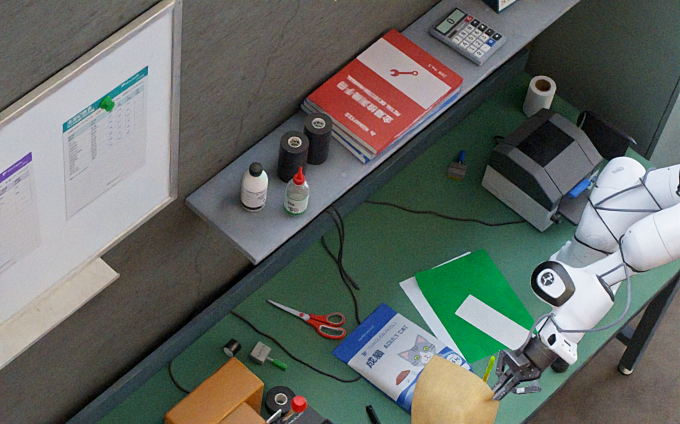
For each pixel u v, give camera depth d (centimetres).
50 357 336.1
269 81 328.4
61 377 347.1
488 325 382.5
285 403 365.7
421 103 342.9
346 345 375.0
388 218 400.3
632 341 453.9
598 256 372.5
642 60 407.2
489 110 421.3
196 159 326.6
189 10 284.6
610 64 417.3
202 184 336.7
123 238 319.6
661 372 468.4
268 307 384.2
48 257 301.9
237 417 336.5
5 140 263.3
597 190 361.4
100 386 366.8
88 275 314.3
